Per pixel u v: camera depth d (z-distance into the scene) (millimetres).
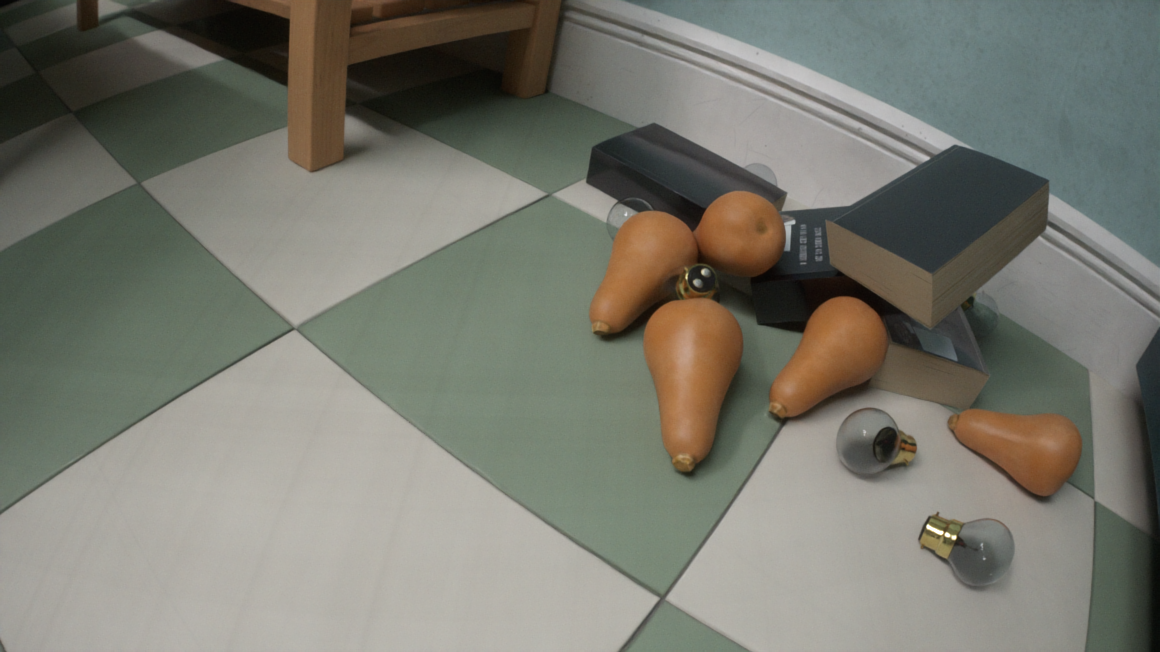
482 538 347
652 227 516
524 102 850
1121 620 337
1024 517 418
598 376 466
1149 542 405
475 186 647
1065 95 534
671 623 324
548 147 749
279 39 946
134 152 599
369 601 302
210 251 495
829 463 437
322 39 541
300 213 558
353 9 600
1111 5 453
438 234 569
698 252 545
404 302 489
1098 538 406
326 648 275
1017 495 437
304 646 272
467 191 636
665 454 420
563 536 358
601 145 668
